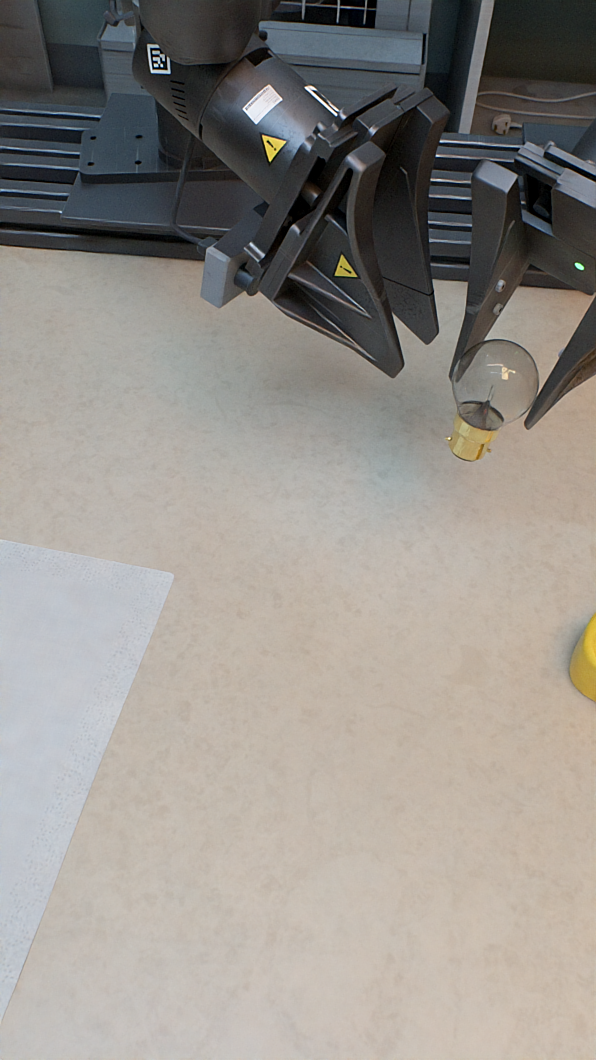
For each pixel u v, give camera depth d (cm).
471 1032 44.1
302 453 65.7
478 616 58.0
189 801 50.5
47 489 63.3
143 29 44.2
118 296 75.4
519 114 211.6
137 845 49.0
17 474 64.0
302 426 67.3
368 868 48.6
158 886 47.8
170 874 48.2
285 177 43.3
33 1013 44.2
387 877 48.3
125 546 60.6
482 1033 44.1
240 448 65.9
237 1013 44.4
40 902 47.1
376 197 48.0
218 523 61.9
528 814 50.5
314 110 44.0
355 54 161.5
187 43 40.7
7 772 51.2
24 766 51.4
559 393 48.5
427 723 53.6
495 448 66.4
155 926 46.6
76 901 47.3
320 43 163.6
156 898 47.4
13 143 81.3
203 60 42.1
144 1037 43.7
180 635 56.7
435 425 67.6
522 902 47.7
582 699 54.7
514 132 207.0
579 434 67.4
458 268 76.3
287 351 72.0
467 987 45.3
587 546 61.4
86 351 71.5
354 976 45.5
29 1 217.4
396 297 50.7
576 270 47.3
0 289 75.6
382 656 56.1
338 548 60.9
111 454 65.3
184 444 66.0
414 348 72.5
